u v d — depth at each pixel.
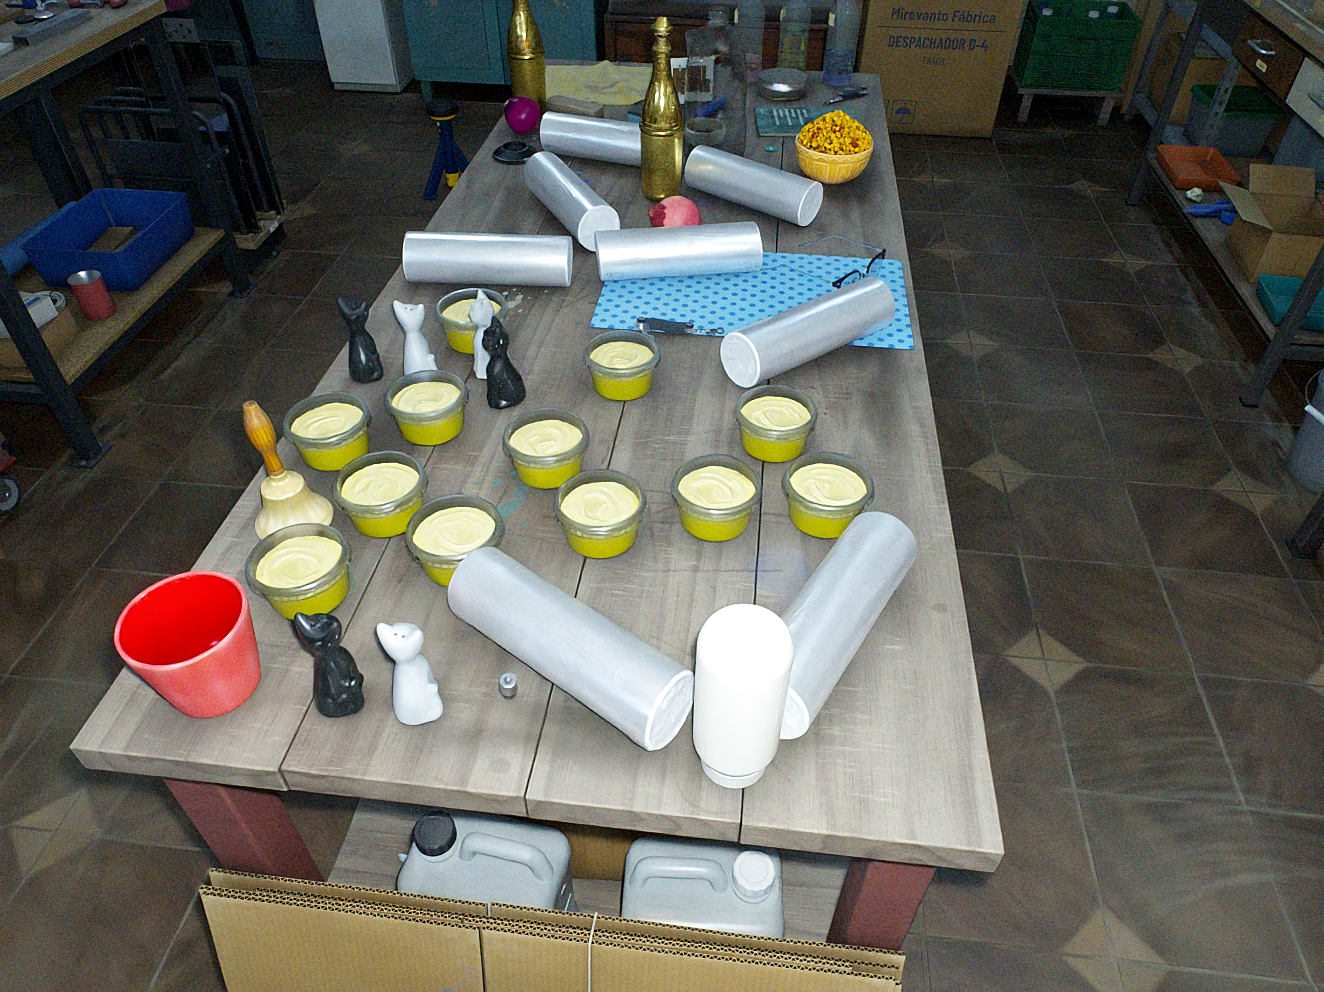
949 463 2.265
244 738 0.802
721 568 0.957
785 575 0.950
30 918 1.432
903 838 0.738
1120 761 1.651
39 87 1.985
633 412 1.155
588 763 0.787
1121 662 1.816
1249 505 2.159
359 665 0.861
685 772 0.781
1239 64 3.075
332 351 2.612
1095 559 2.025
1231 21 2.701
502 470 1.070
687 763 0.787
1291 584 1.973
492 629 0.837
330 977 1.005
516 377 1.142
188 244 2.622
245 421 0.902
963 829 0.744
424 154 3.659
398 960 0.978
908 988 1.366
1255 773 1.635
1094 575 1.989
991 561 2.018
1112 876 1.494
